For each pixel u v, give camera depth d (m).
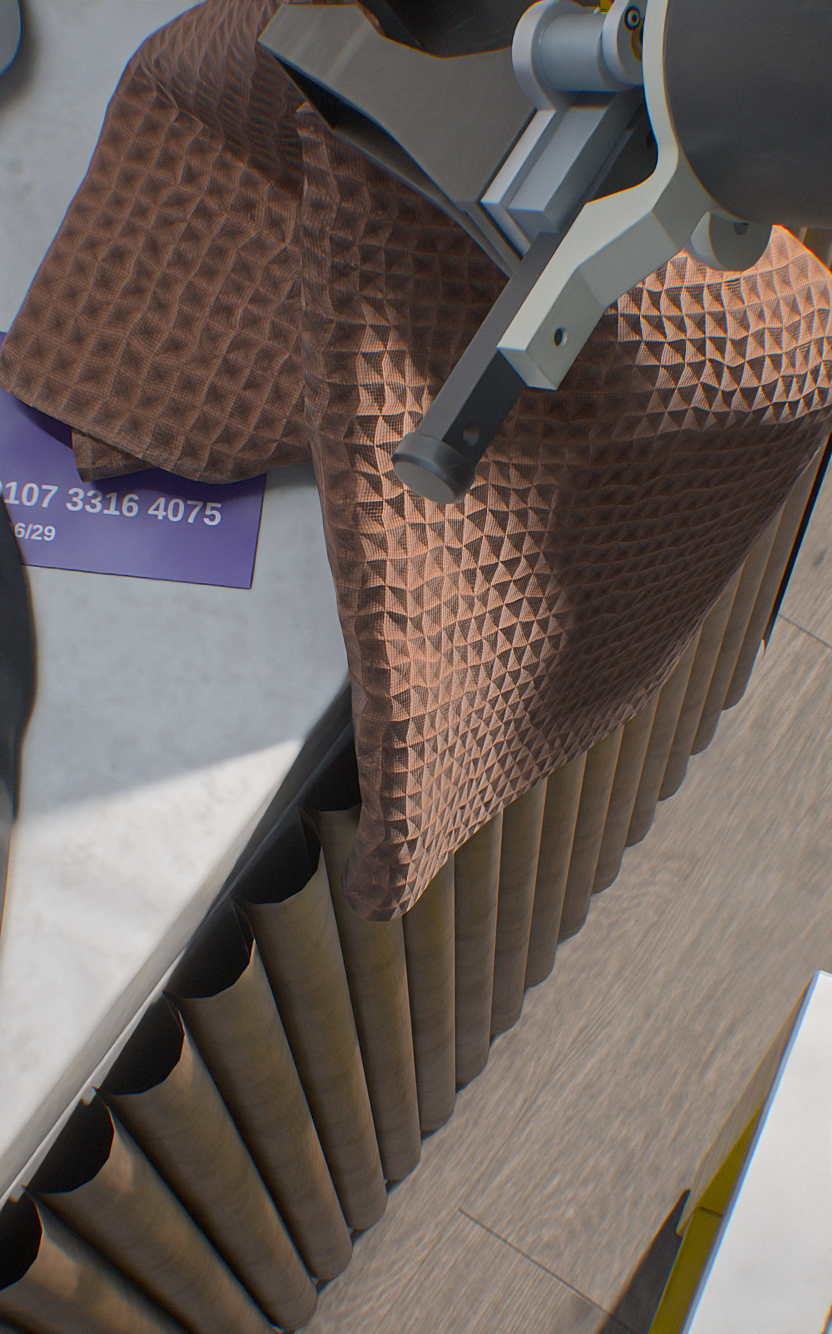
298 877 0.713
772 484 0.705
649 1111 1.363
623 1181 1.354
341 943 0.797
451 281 0.590
